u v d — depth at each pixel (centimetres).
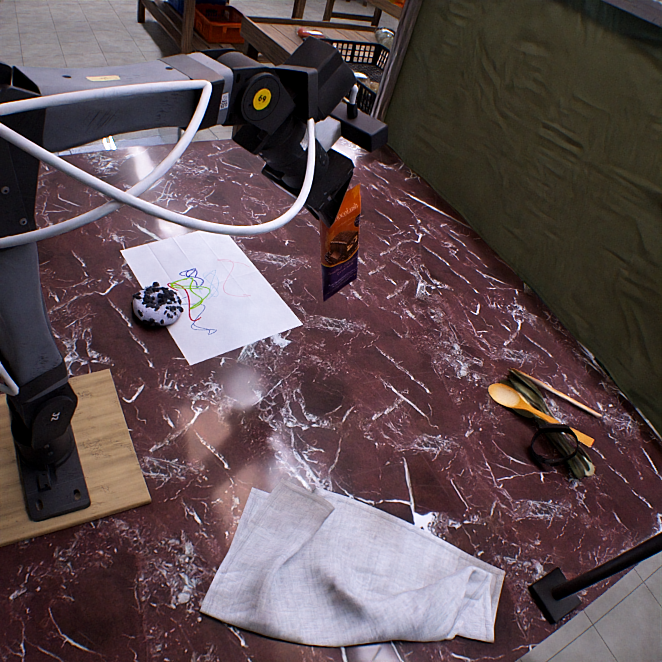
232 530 61.4
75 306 79.2
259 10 496.7
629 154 80.1
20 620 49.0
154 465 64.8
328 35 230.5
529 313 102.0
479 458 75.7
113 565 55.4
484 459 75.8
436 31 111.1
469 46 104.6
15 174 31.3
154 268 88.3
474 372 87.4
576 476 76.7
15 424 56.0
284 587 57.8
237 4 500.2
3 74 32.0
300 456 70.1
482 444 77.6
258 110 44.1
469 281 104.5
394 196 121.0
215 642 52.3
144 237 93.3
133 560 56.4
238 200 106.8
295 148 51.9
